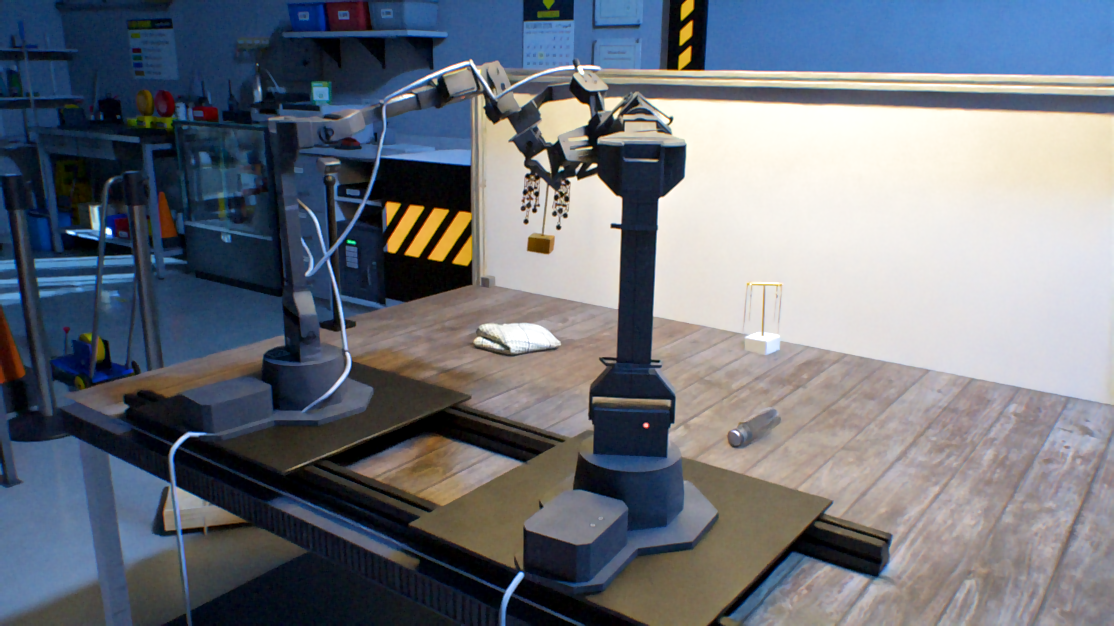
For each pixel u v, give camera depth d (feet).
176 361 13.913
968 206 5.579
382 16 15.208
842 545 3.578
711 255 6.719
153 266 20.336
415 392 5.001
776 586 3.447
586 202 7.286
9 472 9.774
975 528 3.898
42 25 22.504
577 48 14.171
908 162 5.733
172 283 18.796
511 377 5.719
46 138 20.601
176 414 4.656
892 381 5.719
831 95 5.927
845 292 6.170
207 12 19.340
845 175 5.990
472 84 4.700
